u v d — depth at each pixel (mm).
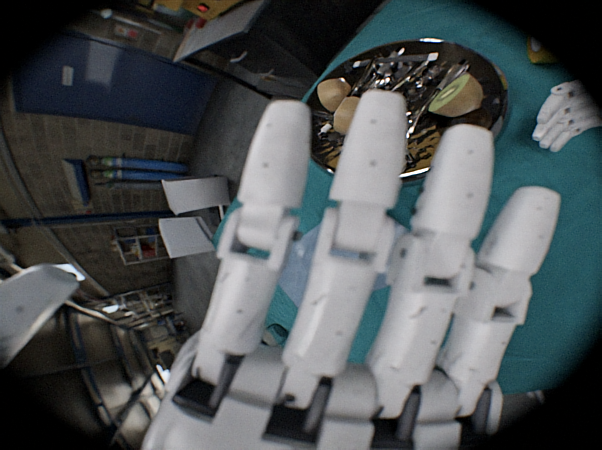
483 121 107
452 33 93
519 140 103
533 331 97
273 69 458
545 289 97
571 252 81
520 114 93
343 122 170
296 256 340
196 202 1612
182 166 2812
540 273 103
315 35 291
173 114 2075
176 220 2323
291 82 813
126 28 718
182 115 2167
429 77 132
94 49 770
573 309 71
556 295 88
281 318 419
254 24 201
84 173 1902
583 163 64
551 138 66
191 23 477
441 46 98
